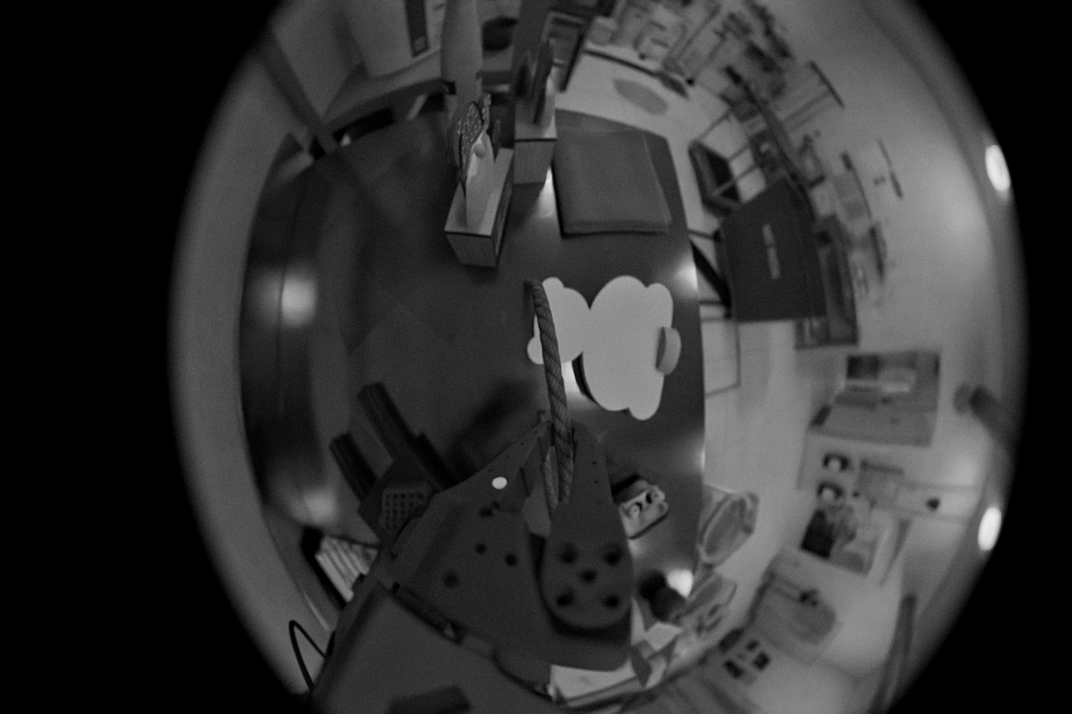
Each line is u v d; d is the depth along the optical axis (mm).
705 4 841
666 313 254
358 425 150
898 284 800
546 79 122
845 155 1055
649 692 253
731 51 1405
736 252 1291
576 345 226
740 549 1601
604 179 260
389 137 161
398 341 180
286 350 91
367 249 162
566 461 111
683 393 296
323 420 123
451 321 204
